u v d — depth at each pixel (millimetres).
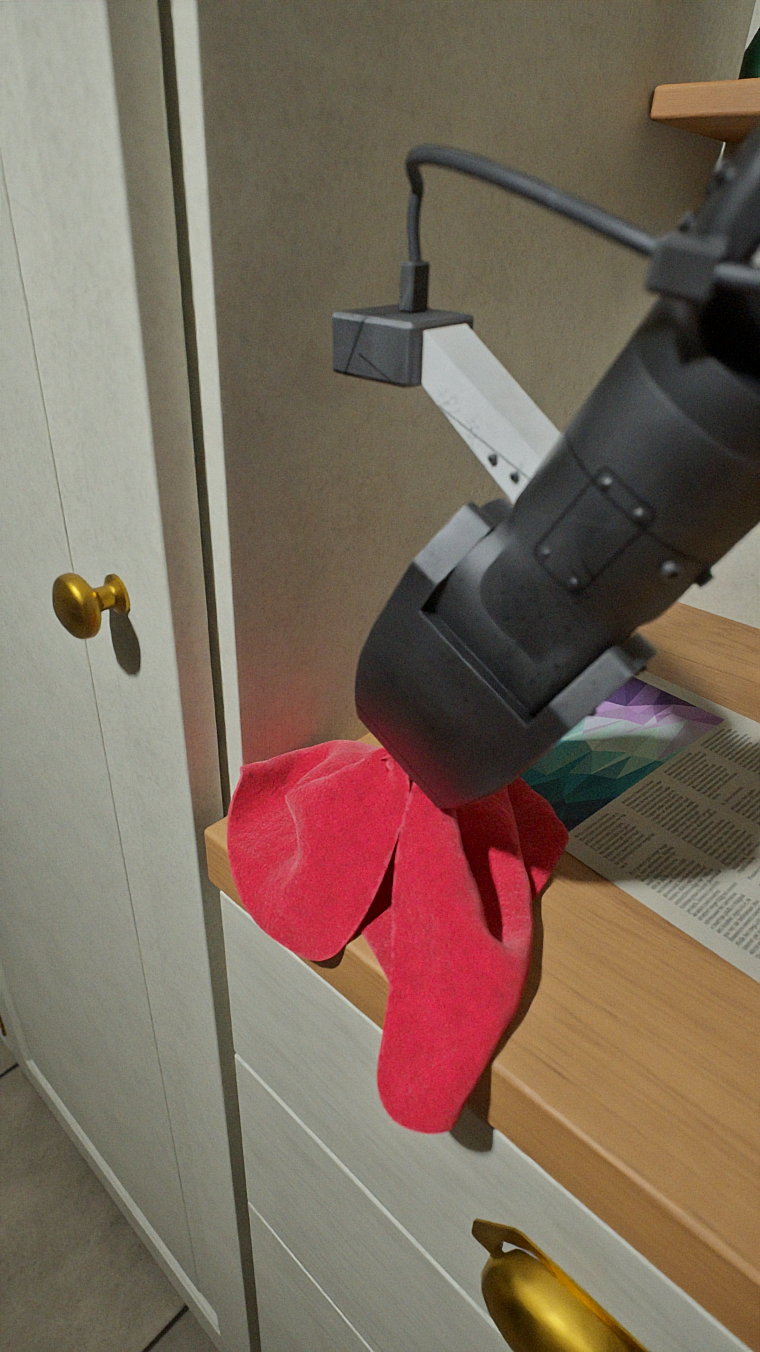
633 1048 310
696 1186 266
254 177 292
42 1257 989
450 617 275
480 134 371
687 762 482
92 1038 784
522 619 254
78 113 270
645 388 200
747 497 203
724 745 500
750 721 527
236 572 360
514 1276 332
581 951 351
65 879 641
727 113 441
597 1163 277
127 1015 660
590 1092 293
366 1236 464
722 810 442
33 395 373
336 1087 417
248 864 386
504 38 360
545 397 505
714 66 507
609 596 235
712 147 546
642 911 374
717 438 192
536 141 404
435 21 327
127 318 294
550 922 365
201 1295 896
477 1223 359
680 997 332
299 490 370
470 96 358
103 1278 972
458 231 385
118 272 287
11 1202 1042
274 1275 633
